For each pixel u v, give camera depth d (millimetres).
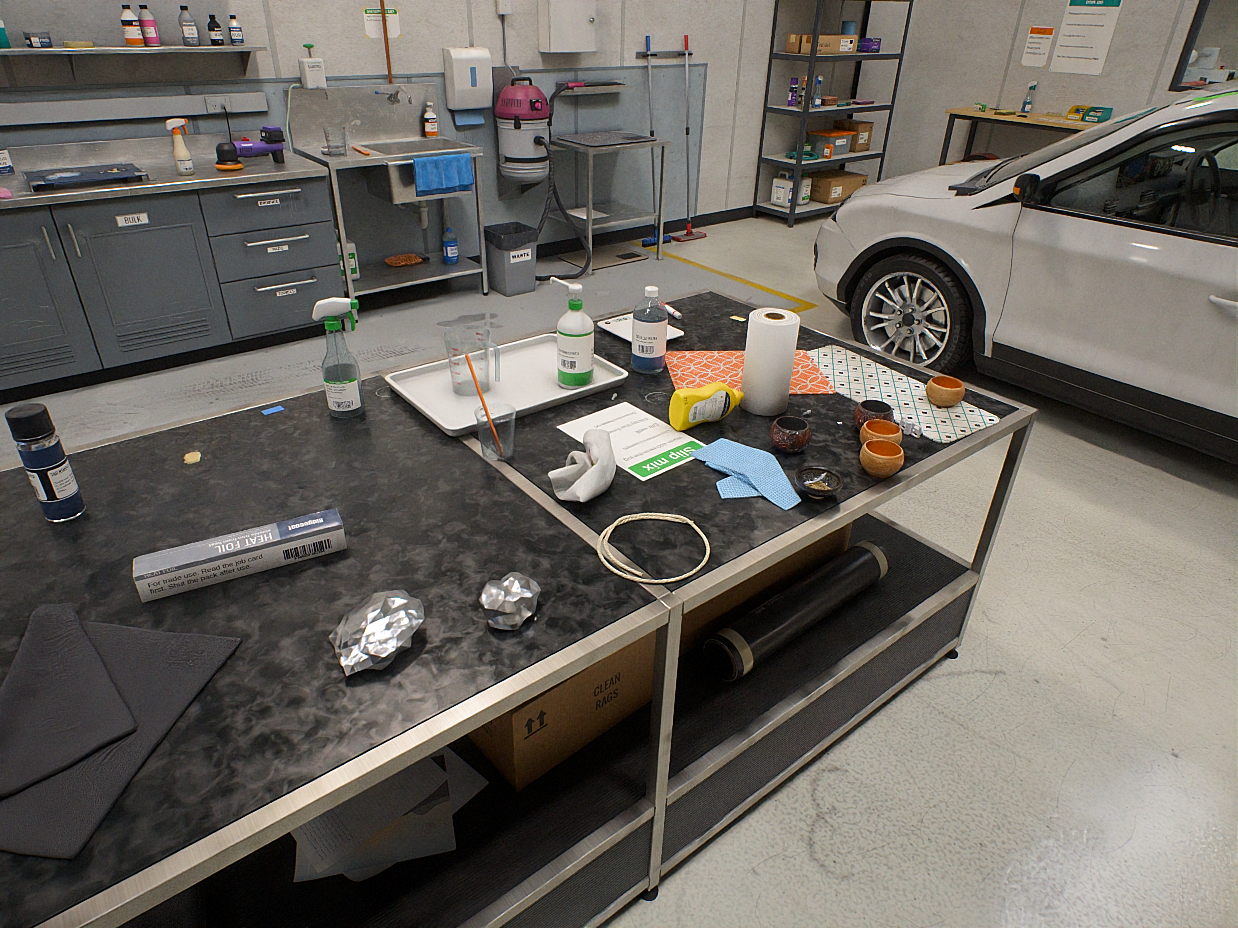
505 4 4838
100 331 3660
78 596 1262
